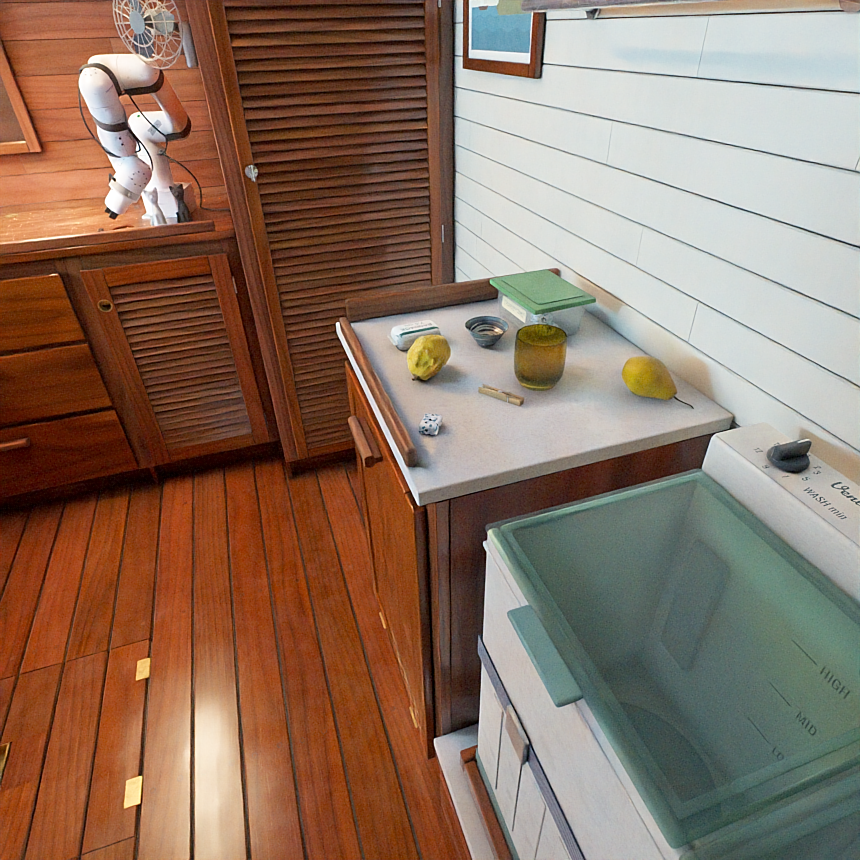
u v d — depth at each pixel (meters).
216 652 1.516
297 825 1.182
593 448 0.773
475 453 0.770
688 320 0.882
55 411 1.788
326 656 1.498
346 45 1.403
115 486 2.075
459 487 0.727
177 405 1.912
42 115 1.773
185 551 1.814
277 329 1.726
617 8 0.890
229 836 1.169
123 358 1.767
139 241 1.606
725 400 0.844
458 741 1.053
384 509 1.060
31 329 1.640
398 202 1.645
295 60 1.385
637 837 0.455
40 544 1.854
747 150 0.724
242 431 2.045
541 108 1.154
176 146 1.929
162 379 1.849
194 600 1.660
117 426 1.880
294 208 1.558
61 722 1.372
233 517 1.935
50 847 1.161
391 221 1.668
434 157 1.603
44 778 1.270
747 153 0.723
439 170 1.626
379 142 1.548
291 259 1.636
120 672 1.476
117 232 1.576
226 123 1.418
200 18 1.294
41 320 1.636
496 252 1.499
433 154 1.597
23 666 1.497
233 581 1.710
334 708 1.386
